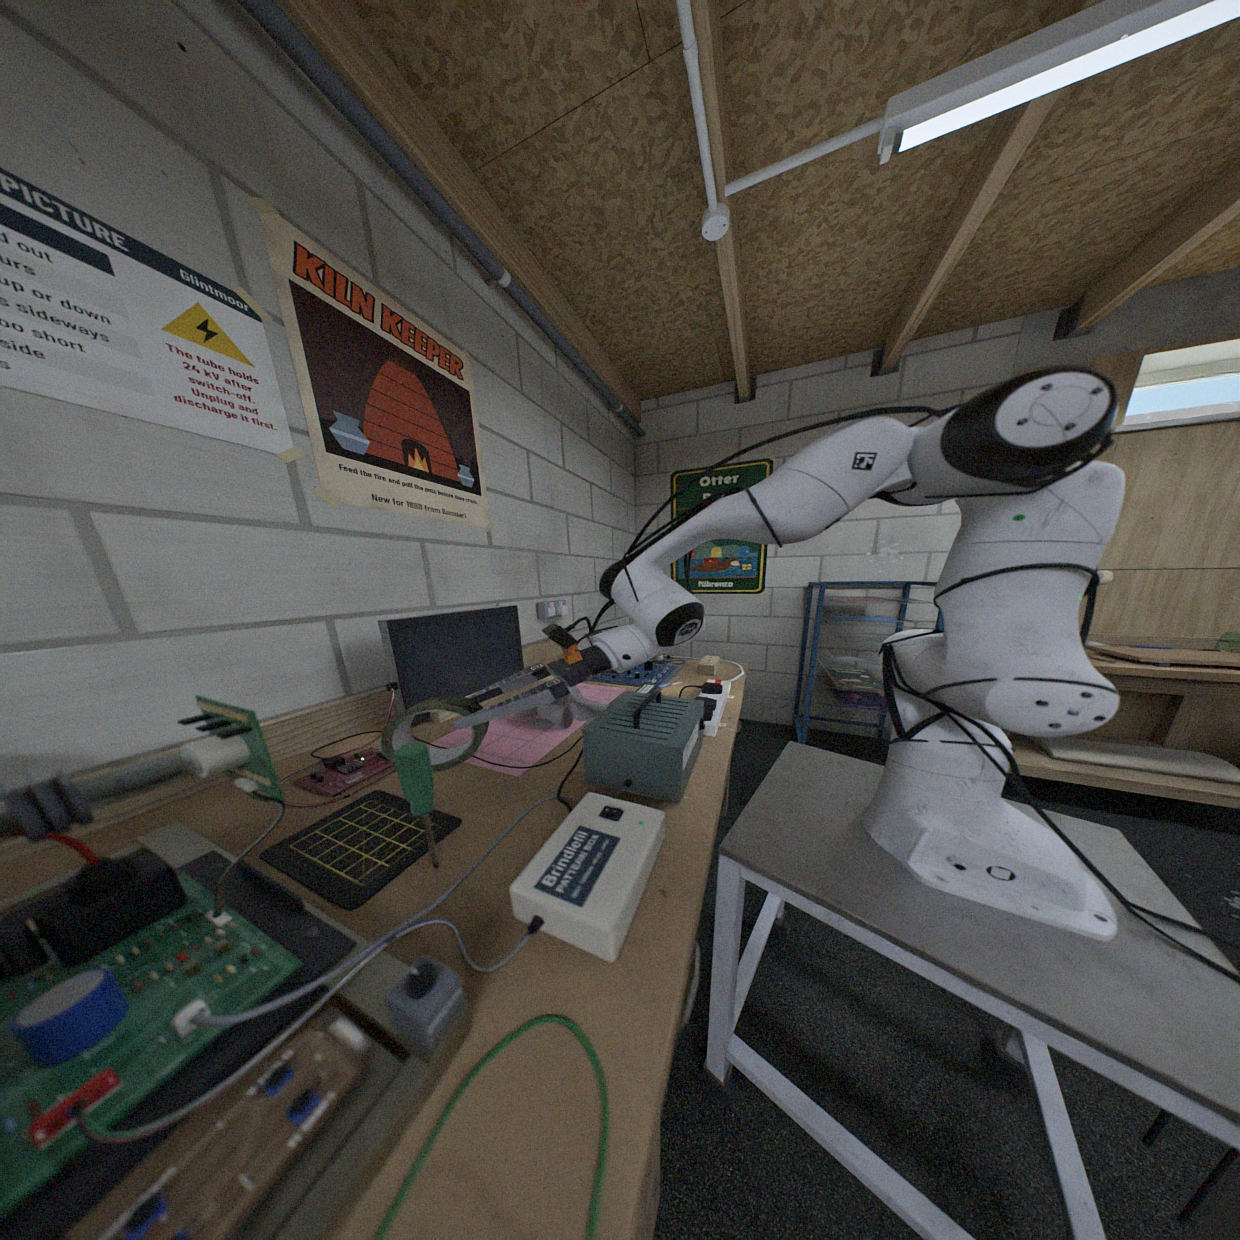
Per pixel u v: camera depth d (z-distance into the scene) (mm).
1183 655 1123
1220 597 1297
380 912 320
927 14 599
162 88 442
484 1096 206
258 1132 177
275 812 461
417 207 751
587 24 605
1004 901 369
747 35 620
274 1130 177
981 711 323
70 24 384
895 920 357
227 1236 149
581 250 1023
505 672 964
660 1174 516
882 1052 644
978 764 378
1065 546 312
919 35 622
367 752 609
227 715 271
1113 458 1311
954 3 588
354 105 578
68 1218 154
